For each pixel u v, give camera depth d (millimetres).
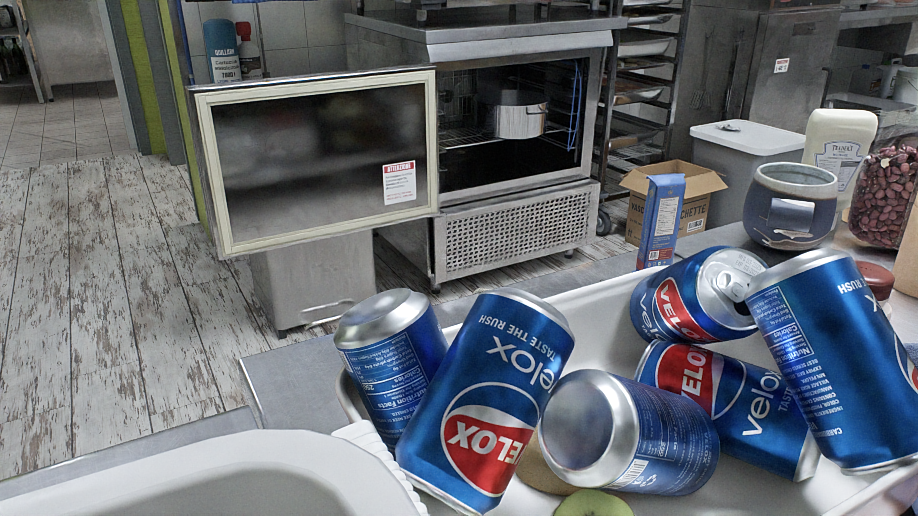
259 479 105
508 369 343
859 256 746
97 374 1977
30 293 2442
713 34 3115
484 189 2315
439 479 325
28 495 99
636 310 511
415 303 388
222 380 1945
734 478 429
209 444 109
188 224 3039
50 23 5257
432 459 327
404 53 2113
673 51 3350
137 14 3745
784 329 371
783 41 2955
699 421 389
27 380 1952
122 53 3776
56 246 2825
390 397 381
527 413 344
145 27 3512
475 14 2399
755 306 388
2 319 2273
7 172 3759
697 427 383
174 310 2321
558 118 2554
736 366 434
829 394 353
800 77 3110
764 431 406
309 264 2083
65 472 443
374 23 2278
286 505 107
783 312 370
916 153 709
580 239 2560
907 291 663
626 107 3615
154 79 3635
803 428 395
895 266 676
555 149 2614
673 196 656
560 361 360
